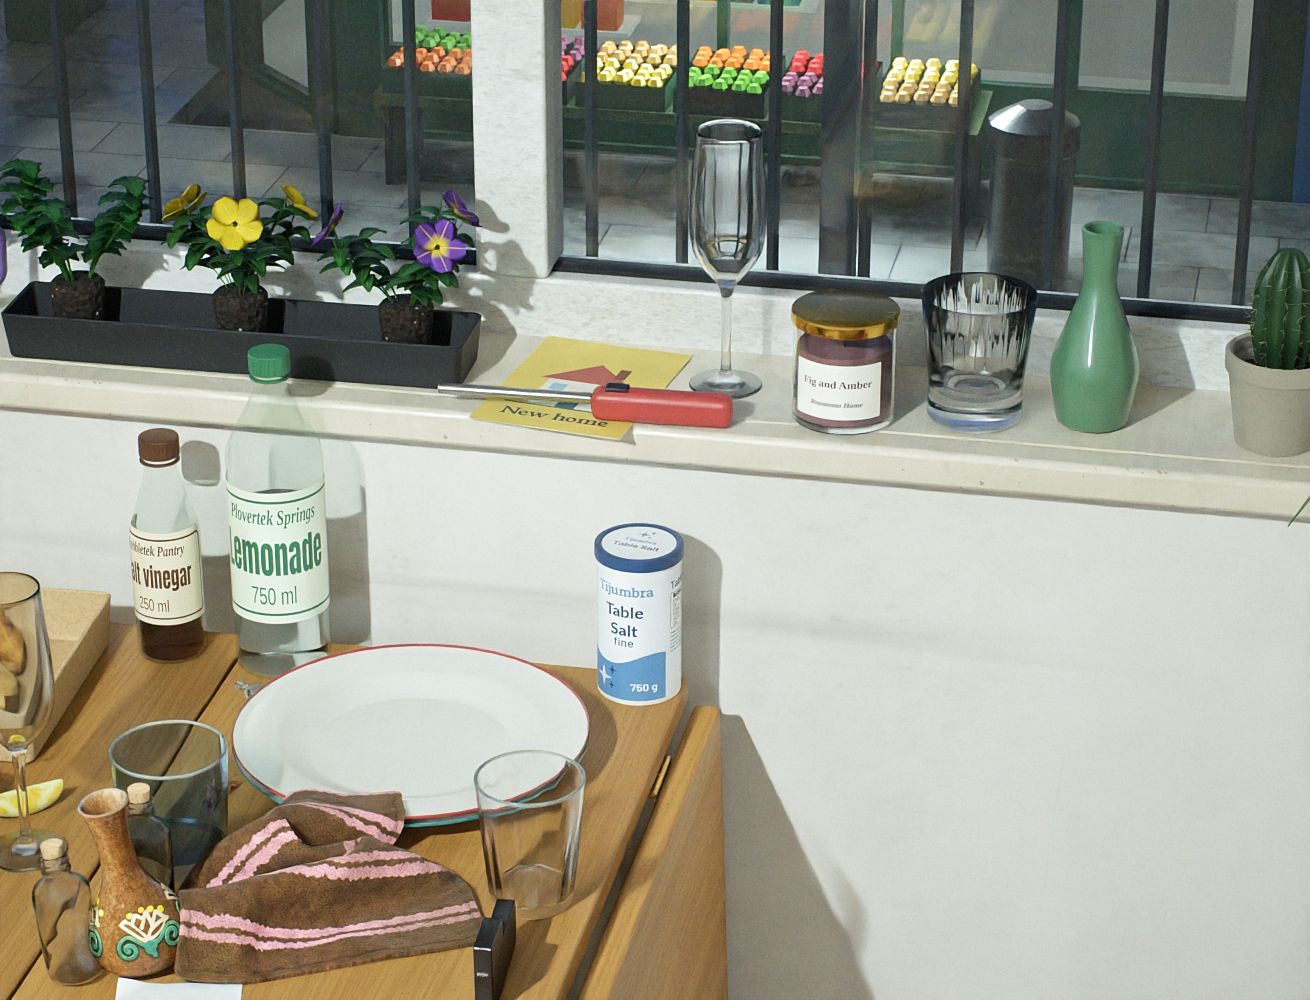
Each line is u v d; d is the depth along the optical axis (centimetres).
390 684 268.6
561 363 276.9
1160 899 278.2
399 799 250.5
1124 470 259.2
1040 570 267.8
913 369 276.2
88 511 282.6
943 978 285.5
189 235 276.2
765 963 288.3
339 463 276.1
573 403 269.7
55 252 273.5
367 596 280.8
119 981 233.0
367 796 251.0
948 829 279.3
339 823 244.9
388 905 242.1
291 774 254.7
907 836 280.4
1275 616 265.5
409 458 274.6
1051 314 273.4
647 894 249.3
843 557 270.7
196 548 272.5
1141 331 271.7
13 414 280.1
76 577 285.5
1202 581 265.5
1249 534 263.0
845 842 281.8
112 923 232.0
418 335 272.3
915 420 267.1
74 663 268.7
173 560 271.3
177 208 275.3
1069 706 272.4
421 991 233.1
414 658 271.1
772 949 287.6
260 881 237.5
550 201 278.3
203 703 269.8
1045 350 274.0
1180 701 270.2
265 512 266.2
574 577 276.2
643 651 267.3
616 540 267.3
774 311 277.2
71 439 280.0
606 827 252.8
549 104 274.8
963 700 274.0
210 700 271.1
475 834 251.8
